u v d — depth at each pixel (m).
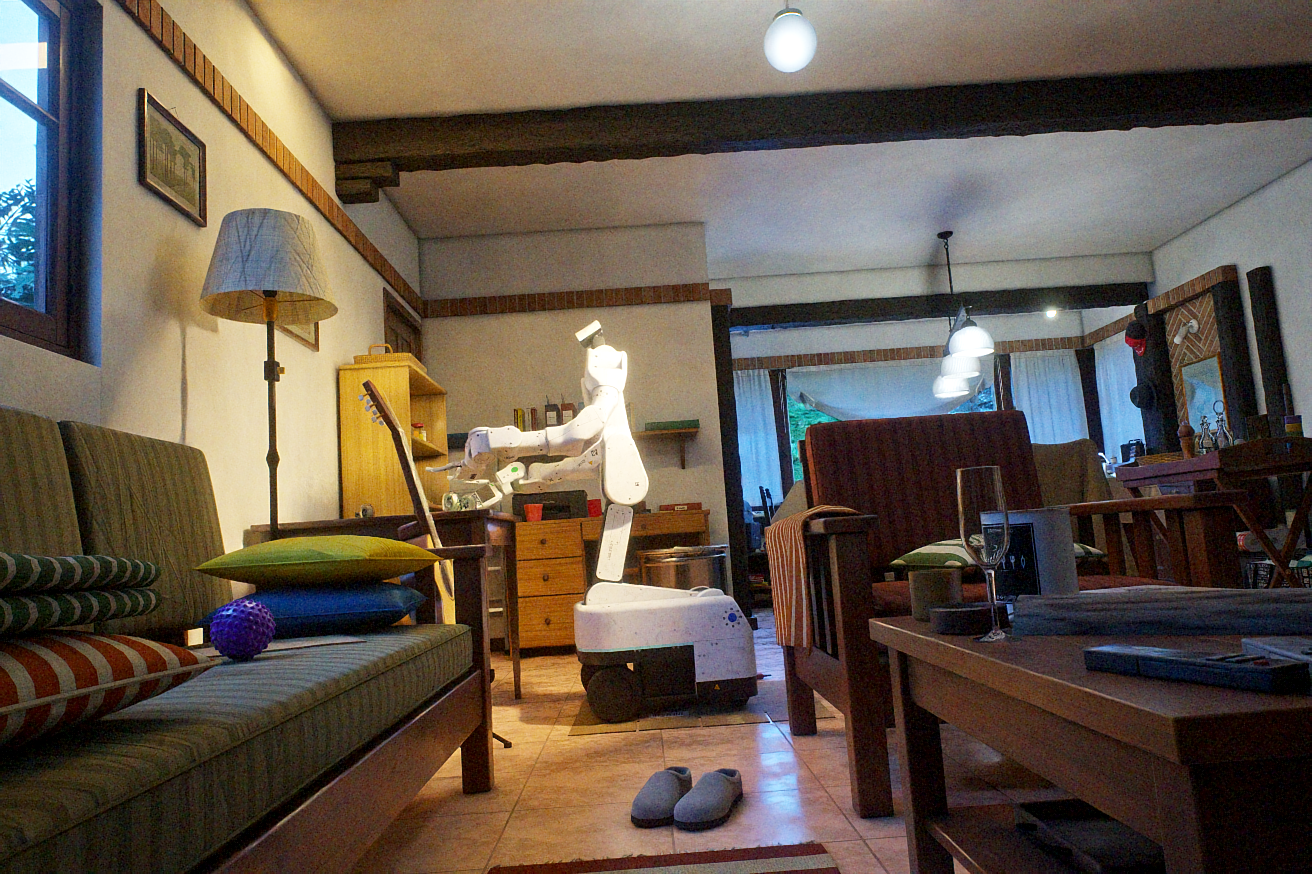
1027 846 1.193
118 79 2.293
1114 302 6.862
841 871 1.492
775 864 1.524
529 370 5.498
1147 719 0.654
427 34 3.415
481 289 5.556
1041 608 1.127
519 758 2.477
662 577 4.417
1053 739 0.885
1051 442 7.925
